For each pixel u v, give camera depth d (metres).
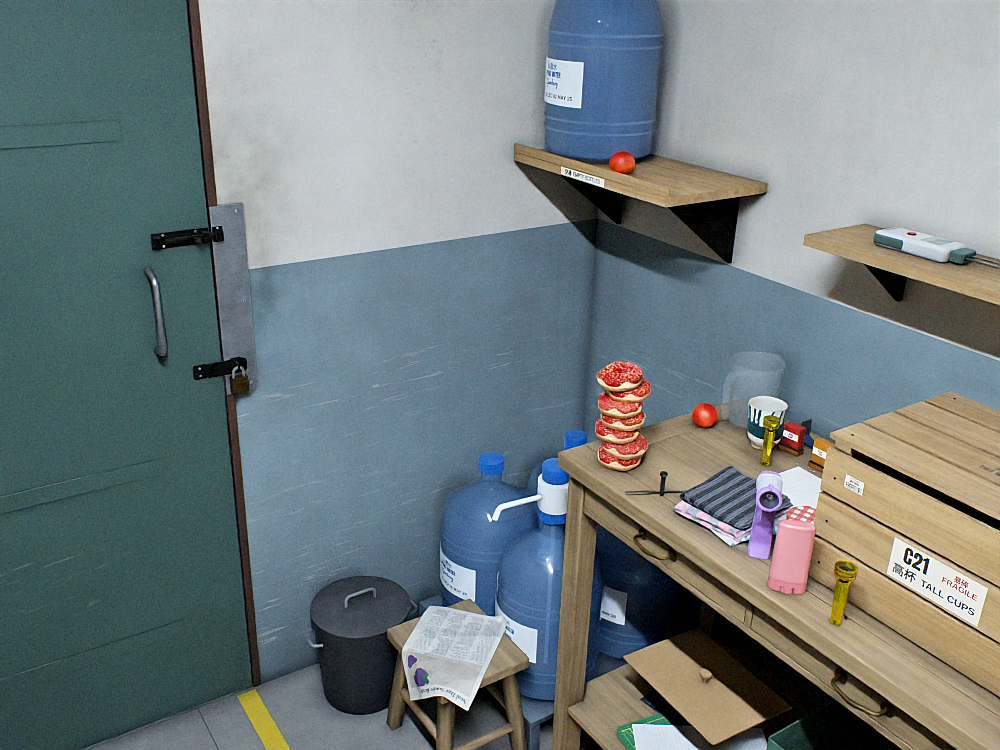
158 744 2.355
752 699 2.063
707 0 2.149
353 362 2.363
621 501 1.853
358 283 2.294
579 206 2.583
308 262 2.203
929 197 1.791
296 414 2.326
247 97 1.996
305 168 2.119
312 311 2.252
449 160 2.313
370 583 2.528
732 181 2.114
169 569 2.278
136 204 1.944
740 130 2.143
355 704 2.446
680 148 2.312
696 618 2.589
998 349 1.736
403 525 2.636
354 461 2.470
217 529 2.312
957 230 1.757
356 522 2.543
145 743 2.357
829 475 1.534
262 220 2.107
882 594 1.492
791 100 2.011
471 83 2.273
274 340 2.225
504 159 2.399
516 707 2.288
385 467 2.532
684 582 1.778
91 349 1.996
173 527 2.245
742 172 2.162
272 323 2.207
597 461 1.974
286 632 2.543
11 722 2.193
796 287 2.097
